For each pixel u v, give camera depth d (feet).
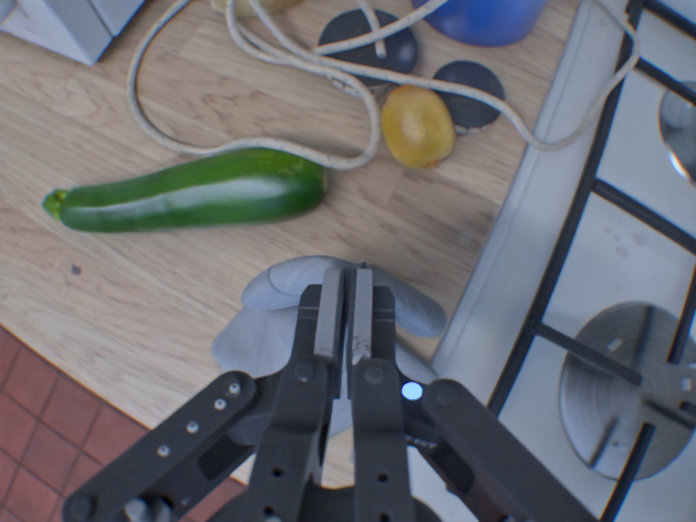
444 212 1.121
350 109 1.170
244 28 1.194
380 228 1.114
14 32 1.149
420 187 1.132
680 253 1.175
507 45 1.197
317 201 0.997
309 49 1.203
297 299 0.680
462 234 1.111
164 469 0.349
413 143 1.023
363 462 0.336
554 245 1.180
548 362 1.126
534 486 0.328
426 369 1.022
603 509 1.053
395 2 1.233
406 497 0.315
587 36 1.301
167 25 1.224
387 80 1.107
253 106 1.173
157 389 1.047
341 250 1.105
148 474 0.346
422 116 1.003
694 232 1.186
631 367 1.106
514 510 0.326
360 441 0.349
